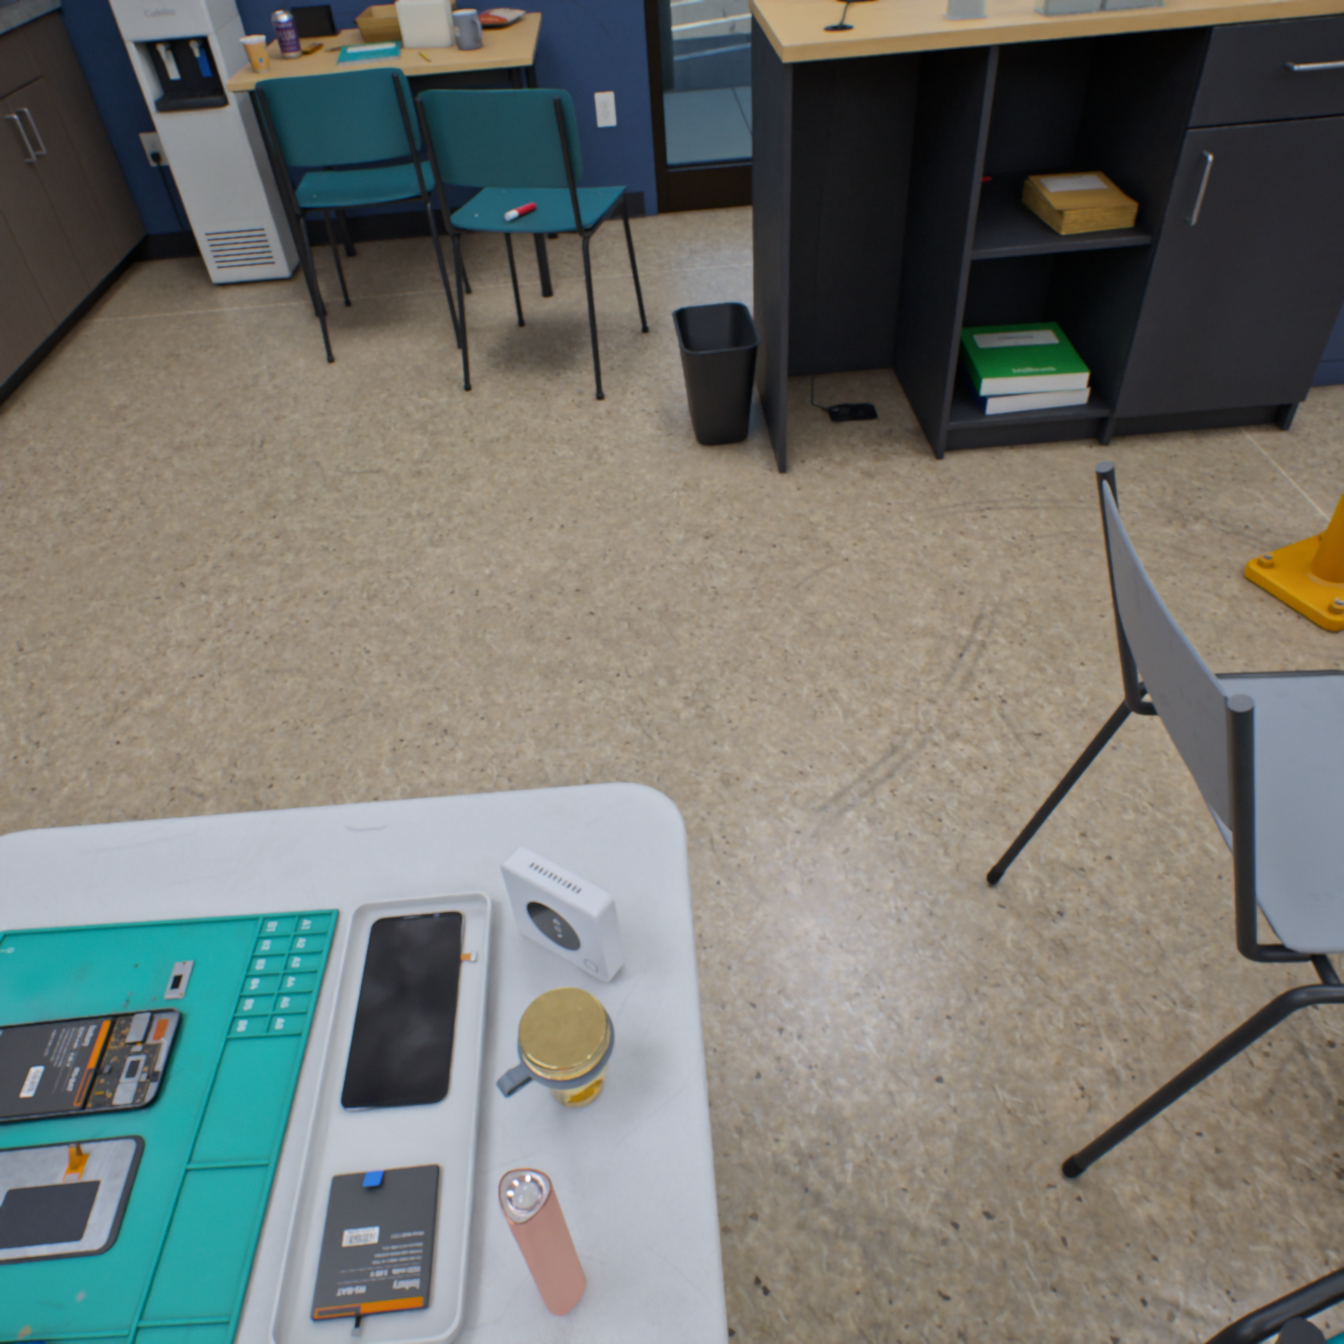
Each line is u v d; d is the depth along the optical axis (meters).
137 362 3.357
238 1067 0.675
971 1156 1.310
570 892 0.662
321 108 2.802
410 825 0.824
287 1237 0.581
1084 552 2.242
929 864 1.653
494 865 0.788
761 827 1.733
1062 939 1.534
